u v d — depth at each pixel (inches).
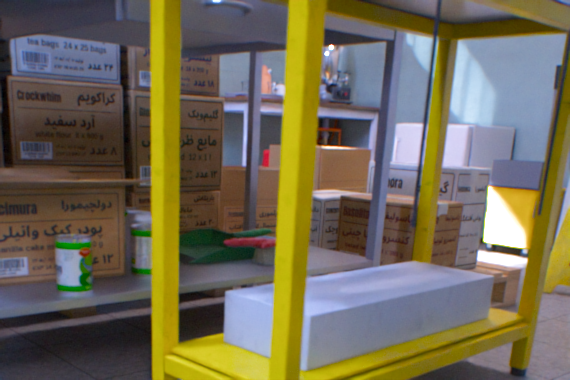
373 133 174.31
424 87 163.50
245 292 51.48
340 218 85.55
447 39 64.67
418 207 70.45
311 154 38.03
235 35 54.47
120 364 64.75
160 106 45.15
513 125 148.72
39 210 55.02
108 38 64.98
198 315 83.00
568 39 51.64
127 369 63.50
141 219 66.22
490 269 92.22
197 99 84.21
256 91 83.45
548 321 87.44
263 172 98.09
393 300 51.99
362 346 50.79
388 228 80.31
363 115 170.40
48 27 56.22
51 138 73.75
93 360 65.52
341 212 85.26
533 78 143.64
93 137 76.71
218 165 88.99
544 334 81.37
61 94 73.14
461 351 56.37
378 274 60.44
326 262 71.86
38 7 56.89
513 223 133.70
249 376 45.65
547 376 66.67
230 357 49.30
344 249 85.97
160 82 44.67
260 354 50.26
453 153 139.59
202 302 89.32
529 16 51.17
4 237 53.99
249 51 64.40
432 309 56.25
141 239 59.88
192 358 49.20
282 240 39.51
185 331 76.21
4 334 72.29
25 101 71.01
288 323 40.53
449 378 64.90
